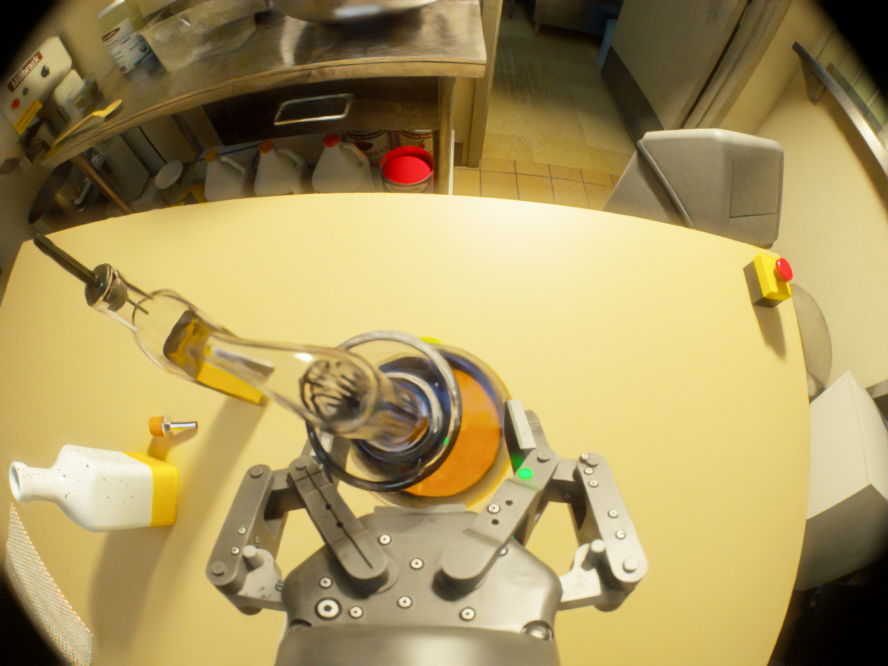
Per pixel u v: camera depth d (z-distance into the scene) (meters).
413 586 0.085
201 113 1.121
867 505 0.296
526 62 1.847
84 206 0.889
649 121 1.401
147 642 0.257
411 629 0.054
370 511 0.358
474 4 0.552
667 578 0.317
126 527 0.247
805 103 0.601
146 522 0.282
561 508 0.358
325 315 0.430
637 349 0.417
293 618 0.073
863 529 0.326
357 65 0.477
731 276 0.456
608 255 0.460
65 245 0.486
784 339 0.421
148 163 1.332
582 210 0.484
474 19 0.520
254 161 1.207
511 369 0.410
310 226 0.472
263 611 0.308
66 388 0.386
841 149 0.499
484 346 0.418
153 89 0.496
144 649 0.249
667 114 1.237
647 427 0.385
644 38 1.213
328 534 0.096
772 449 0.363
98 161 0.890
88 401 0.383
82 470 0.207
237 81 0.473
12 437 0.339
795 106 0.662
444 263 0.453
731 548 0.320
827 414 0.528
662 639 0.283
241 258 0.457
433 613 0.077
